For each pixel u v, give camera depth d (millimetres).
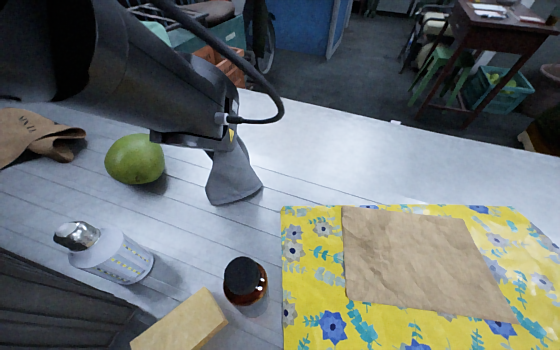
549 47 2075
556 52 2083
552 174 515
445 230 356
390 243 336
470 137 1892
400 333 261
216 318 239
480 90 2192
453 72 2149
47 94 85
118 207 360
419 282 300
